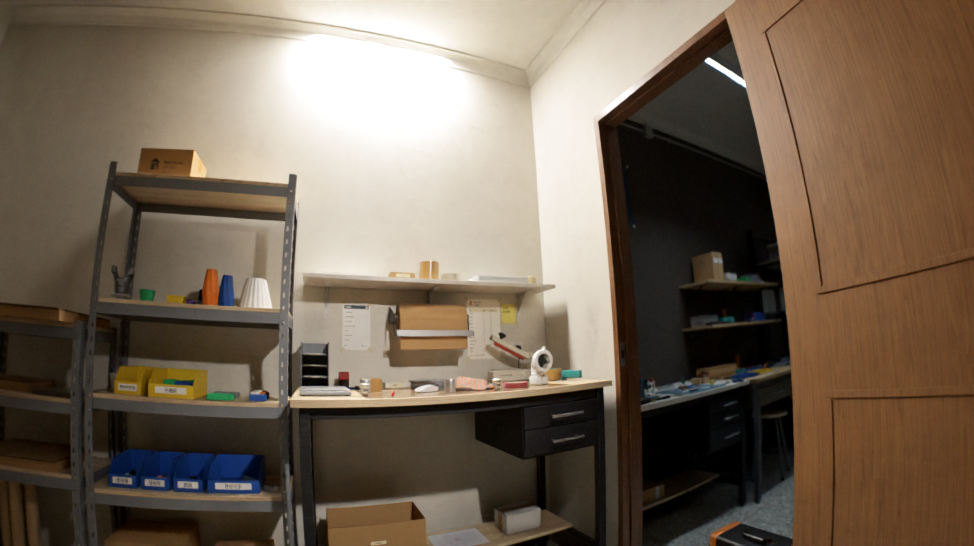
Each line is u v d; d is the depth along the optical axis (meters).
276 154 1.986
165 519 1.445
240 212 1.848
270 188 1.620
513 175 2.567
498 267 2.407
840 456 0.808
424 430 2.060
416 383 1.786
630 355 1.843
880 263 0.743
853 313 0.814
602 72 2.014
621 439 1.759
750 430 3.200
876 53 0.714
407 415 1.444
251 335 1.791
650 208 3.053
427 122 2.385
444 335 1.987
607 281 1.948
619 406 1.794
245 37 2.000
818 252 0.928
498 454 2.199
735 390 2.323
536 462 2.238
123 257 1.569
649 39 1.683
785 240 1.042
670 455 2.726
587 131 2.136
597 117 2.043
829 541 0.788
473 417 2.181
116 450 1.406
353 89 2.227
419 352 2.127
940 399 0.569
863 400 0.764
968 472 0.481
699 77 2.673
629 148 3.077
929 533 0.537
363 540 1.520
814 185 0.937
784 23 0.988
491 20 2.235
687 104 3.022
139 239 1.618
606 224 1.960
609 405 1.871
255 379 1.763
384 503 1.902
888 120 0.704
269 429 1.747
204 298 1.515
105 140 1.591
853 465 0.766
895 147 0.692
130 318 1.533
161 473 1.427
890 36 0.669
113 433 1.399
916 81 0.621
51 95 1.466
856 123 0.794
